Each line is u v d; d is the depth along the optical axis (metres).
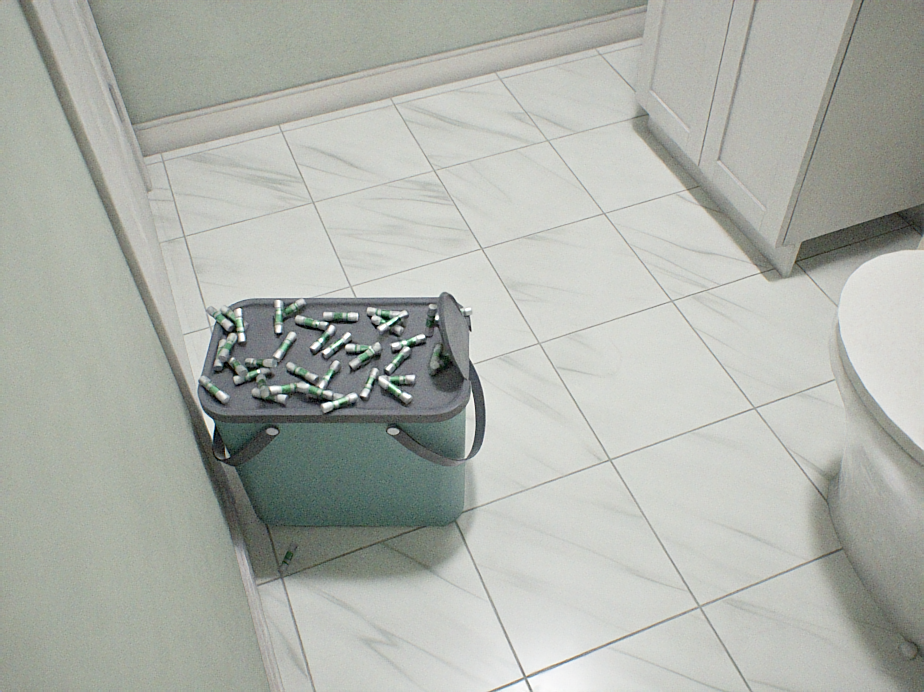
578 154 2.222
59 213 0.725
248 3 2.094
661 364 1.772
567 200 2.108
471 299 1.903
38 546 0.386
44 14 1.177
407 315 1.377
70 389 0.554
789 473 1.599
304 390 1.286
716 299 1.884
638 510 1.557
